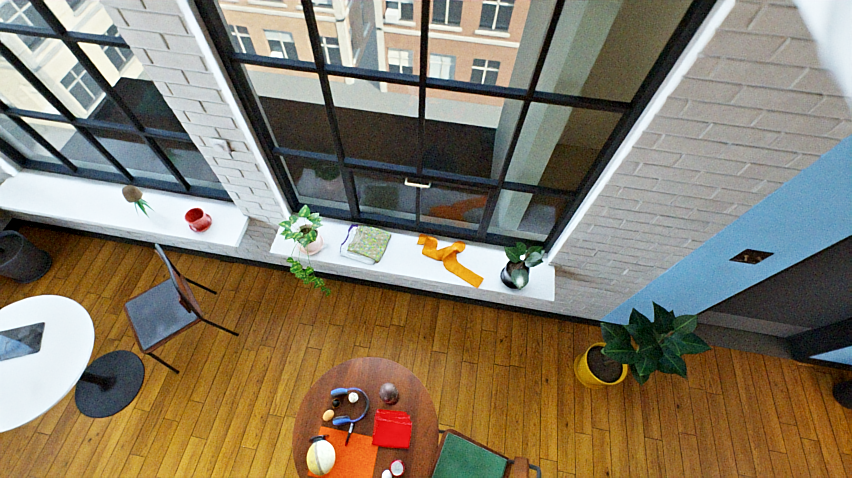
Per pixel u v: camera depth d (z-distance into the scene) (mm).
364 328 2935
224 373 2771
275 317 2972
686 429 2615
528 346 2878
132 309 2510
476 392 2720
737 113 1247
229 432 2589
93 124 2091
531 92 1423
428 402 1997
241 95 1688
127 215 2463
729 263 1958
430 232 2391
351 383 2039
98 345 2862
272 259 3020
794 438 2593
